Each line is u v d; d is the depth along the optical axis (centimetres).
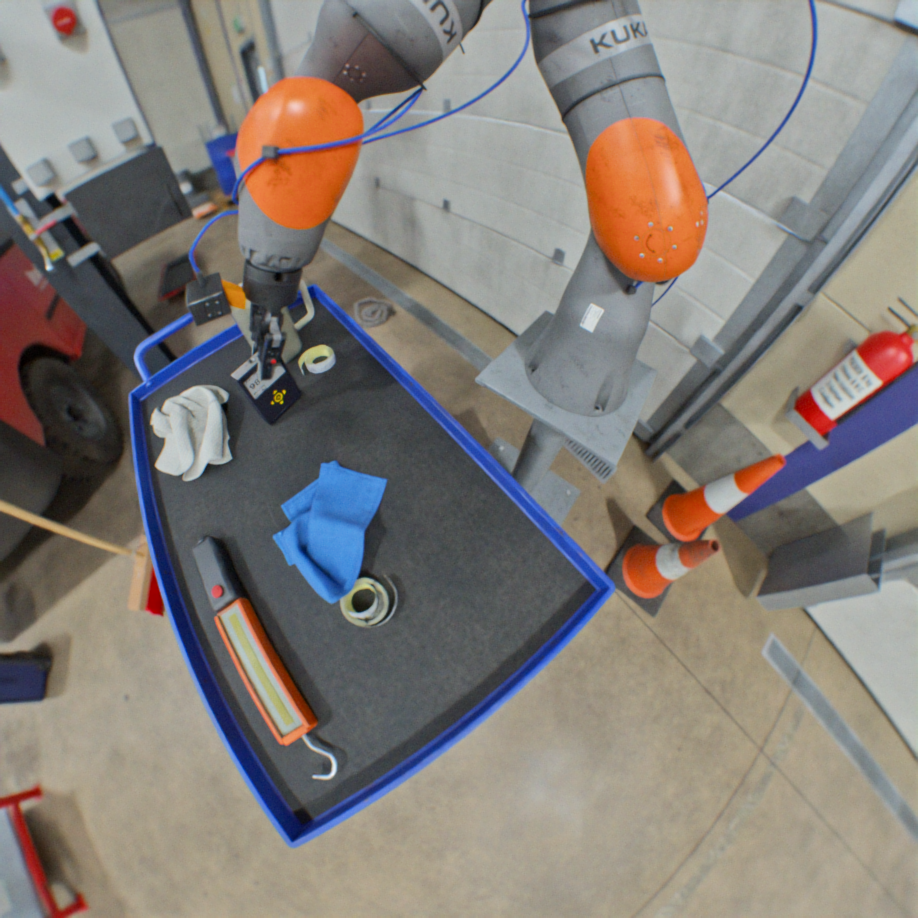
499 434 153.9
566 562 39.6
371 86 22.3
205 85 310.6
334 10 13.9
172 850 53.9
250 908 47.3
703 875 51.7
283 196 23.8
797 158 41.9
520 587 38.0
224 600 32.9
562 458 147.8
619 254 33.0
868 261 43.1
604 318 45.7
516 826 72.1
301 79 16.9
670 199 24.7
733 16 28.6
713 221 71.0
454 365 176.4
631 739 86.3
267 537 40.4
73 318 131.1
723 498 99.9
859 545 65.2
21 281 86.0
